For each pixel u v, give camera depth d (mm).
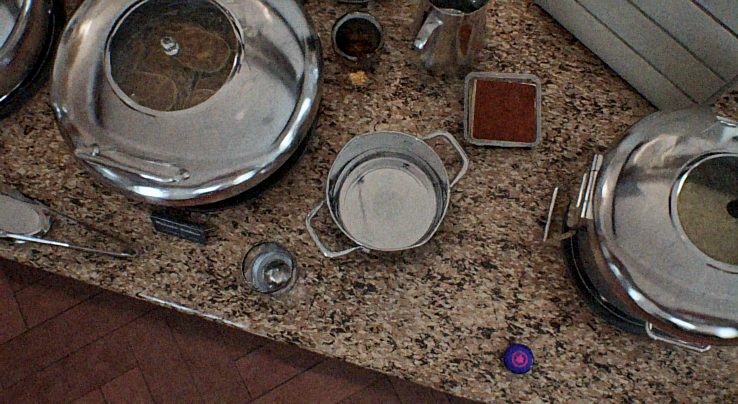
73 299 1978
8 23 1016
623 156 863
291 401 1892
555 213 1078
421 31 964
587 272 1017
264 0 989
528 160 1102
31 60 1123
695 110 878
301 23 1001
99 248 1079
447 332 1034
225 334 1943
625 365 1016
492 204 1084
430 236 966
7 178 1112
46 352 1940
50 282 1992
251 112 941
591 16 1067
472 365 1021
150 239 1081
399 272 1059
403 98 1134
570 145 1107
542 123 1118
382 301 1048
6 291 1988
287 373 1912
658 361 1017
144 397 1903
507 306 1042
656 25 965
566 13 1114
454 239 1071
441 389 1023
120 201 1098
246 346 1933
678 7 903
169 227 1057
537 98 1089
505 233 1072
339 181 1080
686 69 981
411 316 1041
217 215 1089
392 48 1159
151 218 1047
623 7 991
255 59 952
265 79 950
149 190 947
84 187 1106
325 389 1898
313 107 990
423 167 1087
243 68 946
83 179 1109
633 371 1014
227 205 1089
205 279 1063
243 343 1936
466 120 1076
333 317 1043
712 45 905
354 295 1051
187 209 1088
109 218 1091
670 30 948
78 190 1104
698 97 1006
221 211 1090
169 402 1898
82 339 1948
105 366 1927
